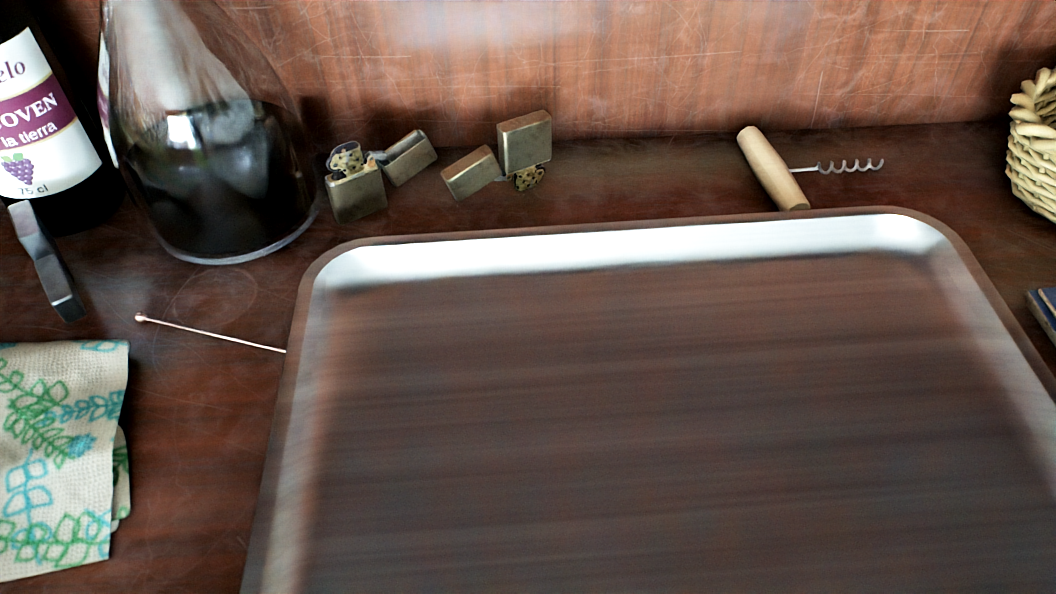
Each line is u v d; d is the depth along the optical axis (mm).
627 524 373
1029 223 517
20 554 369
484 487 388
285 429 390
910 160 566
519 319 465
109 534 376
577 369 438
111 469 391
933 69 561
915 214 490
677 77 555
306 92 549
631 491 385
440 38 523
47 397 417
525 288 482
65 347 436
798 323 457
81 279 501
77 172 505
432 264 488
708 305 469
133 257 514
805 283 480
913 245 490
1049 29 542
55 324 474
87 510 382
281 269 503
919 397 420
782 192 518
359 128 574
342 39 520
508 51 533
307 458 396
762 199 540
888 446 399
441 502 383
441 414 419
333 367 441
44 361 428
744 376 432
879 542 364
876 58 552
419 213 538
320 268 469
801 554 361
